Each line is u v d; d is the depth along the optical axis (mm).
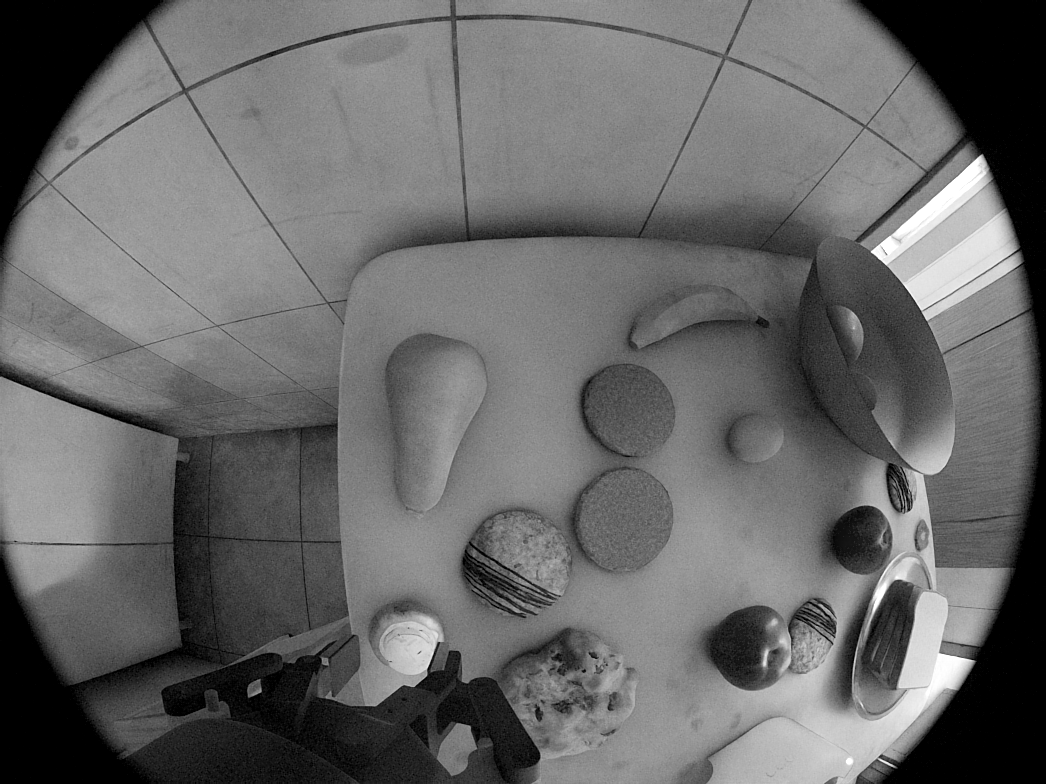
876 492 236
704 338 276
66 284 194
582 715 151
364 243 311
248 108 145
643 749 166
